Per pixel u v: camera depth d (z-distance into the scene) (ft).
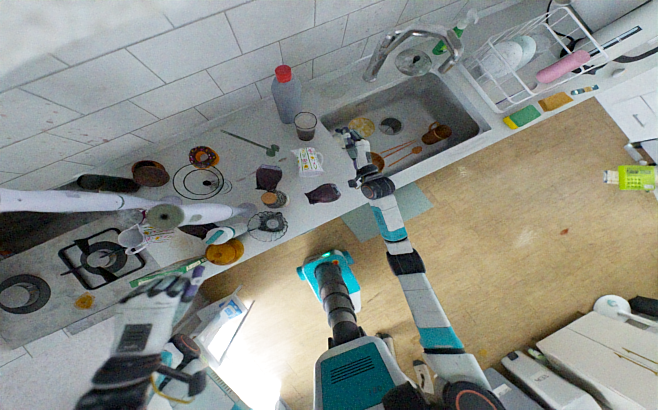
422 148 2.943
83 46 0.997
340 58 1.987
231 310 4.133
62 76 1.081
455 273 5.155
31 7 0.274
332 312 2.466
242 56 1.462
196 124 1.982
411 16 1.856
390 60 2.319
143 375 0.753
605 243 5.449
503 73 2.171
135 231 1.848
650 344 4.029
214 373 1.463
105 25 0.327
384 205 1.677
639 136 5.395
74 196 1.150
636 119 5.170
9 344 2.032
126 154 1.947
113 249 2.134
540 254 5.320
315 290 4.211
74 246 2.117
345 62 2.087
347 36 1.739
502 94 2.363
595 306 5.278
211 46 1.287
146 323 0.819
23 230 2.457
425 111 2.954
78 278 2.073
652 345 4.004
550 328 5.228
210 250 1.843
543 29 2.460
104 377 0.706
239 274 4.834
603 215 5.489
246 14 1.194
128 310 0.826
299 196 2.173
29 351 2.152
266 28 1.336
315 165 1.945
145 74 1.272
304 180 2.185
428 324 1.424
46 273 2.088
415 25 1.471
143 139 1.850
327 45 1.736
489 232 5.268
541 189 5.421
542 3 2.478
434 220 5.196
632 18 1.947
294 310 4.866
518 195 5.372
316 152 2.210
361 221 5.068
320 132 2.224
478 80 2.354
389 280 5.043
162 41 1.133
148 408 2.128
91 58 1.061
